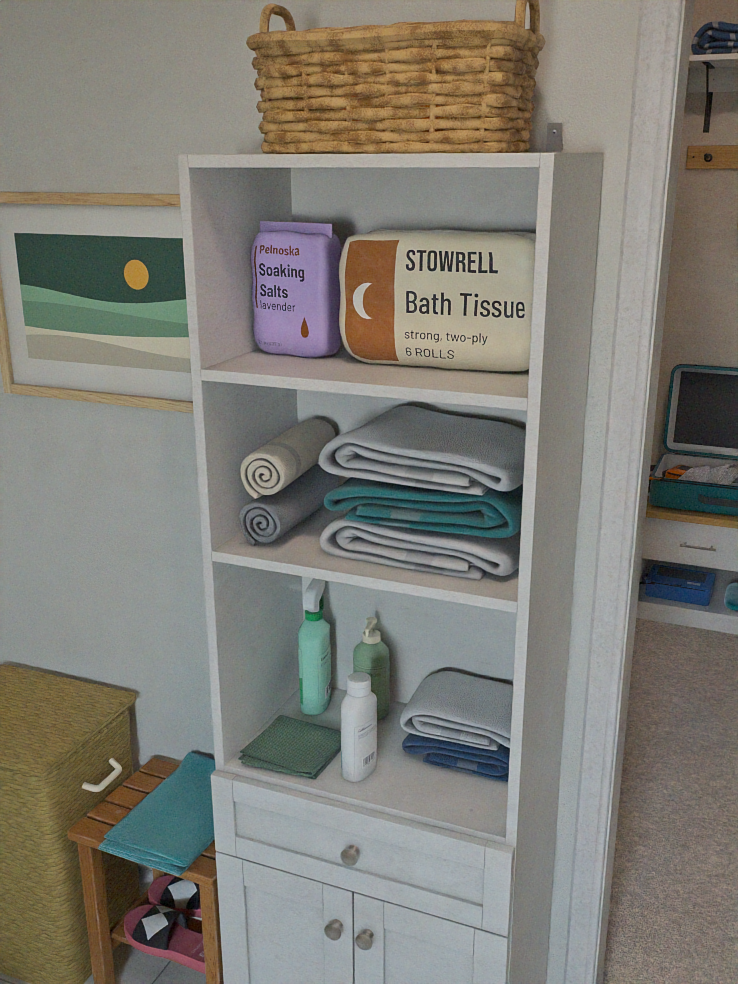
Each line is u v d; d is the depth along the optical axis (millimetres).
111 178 1929
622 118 1540
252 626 1833
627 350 1628
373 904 1731
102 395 2067
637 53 1493
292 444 1680
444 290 1498
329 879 1754
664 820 2806
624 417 1664
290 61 1397
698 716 3323
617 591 1765
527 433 1382
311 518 1808
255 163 1419
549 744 1771
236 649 1786
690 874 2597
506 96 1344
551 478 1495
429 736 1775
